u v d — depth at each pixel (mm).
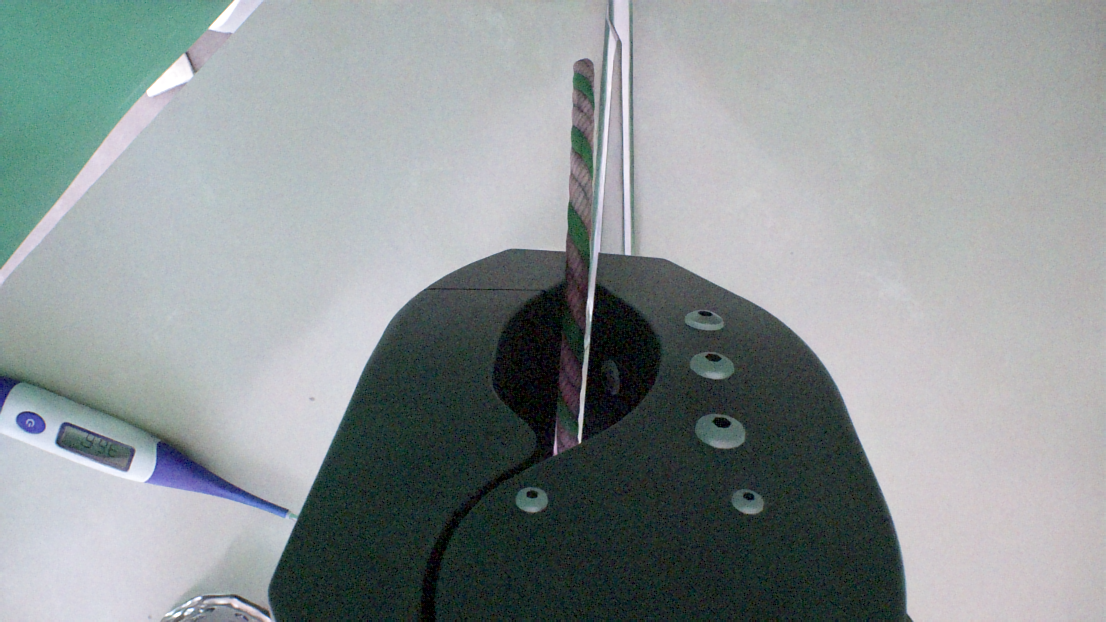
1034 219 312
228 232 311
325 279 314
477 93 305
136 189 309
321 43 302
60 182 301
